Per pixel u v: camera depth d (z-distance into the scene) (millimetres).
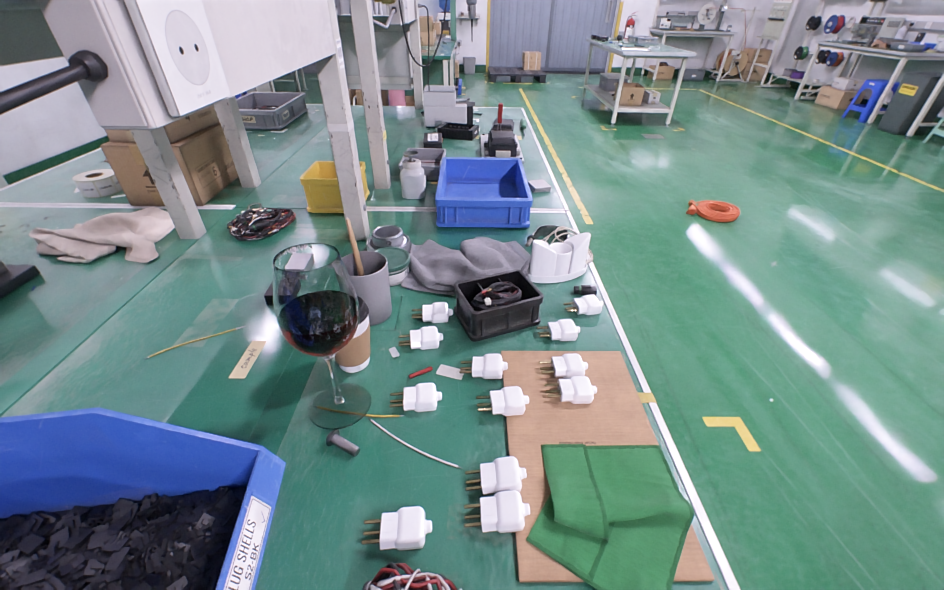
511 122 1715
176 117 313
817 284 2240
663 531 417
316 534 415
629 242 2589
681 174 3614
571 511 418
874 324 1969
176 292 744
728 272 2323
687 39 7894
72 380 574
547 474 462
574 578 383
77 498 413
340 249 879
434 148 1315
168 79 299
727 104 6087
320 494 448
